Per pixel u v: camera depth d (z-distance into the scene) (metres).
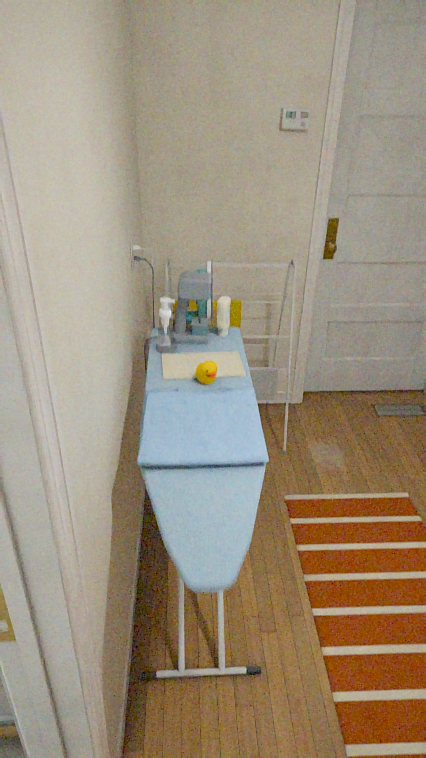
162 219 2.571
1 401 0.663
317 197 2.544
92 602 1.124
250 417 1.518
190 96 2.305
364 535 2.298
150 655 1.823
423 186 2.667
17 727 1.456
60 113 0.881
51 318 0.795
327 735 1.628
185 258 2.680
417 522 2.373
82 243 1.049
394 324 3.080
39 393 0.689
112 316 1.474
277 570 2.134
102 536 1.261
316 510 2.418
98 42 1.310
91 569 1.113
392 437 2.913
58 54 0.877
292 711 1.682
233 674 1.774
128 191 1.969
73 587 0.894
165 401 1.601
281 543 2.253
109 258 1.431
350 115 2.476
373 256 2.843
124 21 1.940
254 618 1.950
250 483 1.322
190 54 2.226
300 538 2.274
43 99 0.775
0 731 1.580
